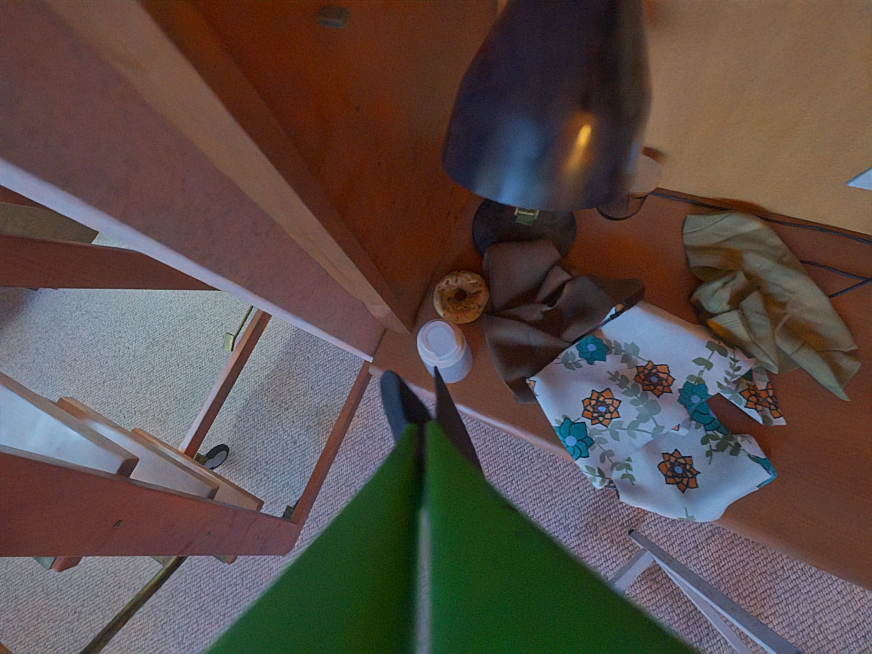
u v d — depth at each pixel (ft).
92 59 0.408
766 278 1.484
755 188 1.525
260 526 2.578
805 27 0.997
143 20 0.332
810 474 1.280
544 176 0.581
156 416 4.465
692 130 1.399
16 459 1.010
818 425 1.324
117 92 0.440
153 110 0.483
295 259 0.885
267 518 2.640
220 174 0.611
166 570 1.833
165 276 1.258
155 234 0.543
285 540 3.123
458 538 0.194
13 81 0.359
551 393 1.382
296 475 3.984
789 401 1.362
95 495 1.277
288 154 0.552
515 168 0.588
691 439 1.356
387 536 0.206
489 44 0.572
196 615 3.683
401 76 0.820
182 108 0.420
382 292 1.133
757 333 1.385
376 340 1.665
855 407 1.325
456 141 0.657
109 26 0.330
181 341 4.760
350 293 1.143
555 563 0.167
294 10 0.493
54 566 1.353
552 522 3.484
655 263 1.609
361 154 0.776
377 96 0.756
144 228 0.525
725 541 3.241
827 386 1.324
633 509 3.421
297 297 0.949
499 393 1.528
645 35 0.529
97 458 1.468
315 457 4.017
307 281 0.967
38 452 1.516
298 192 0.603
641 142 0.610
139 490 1.452
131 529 1.483
